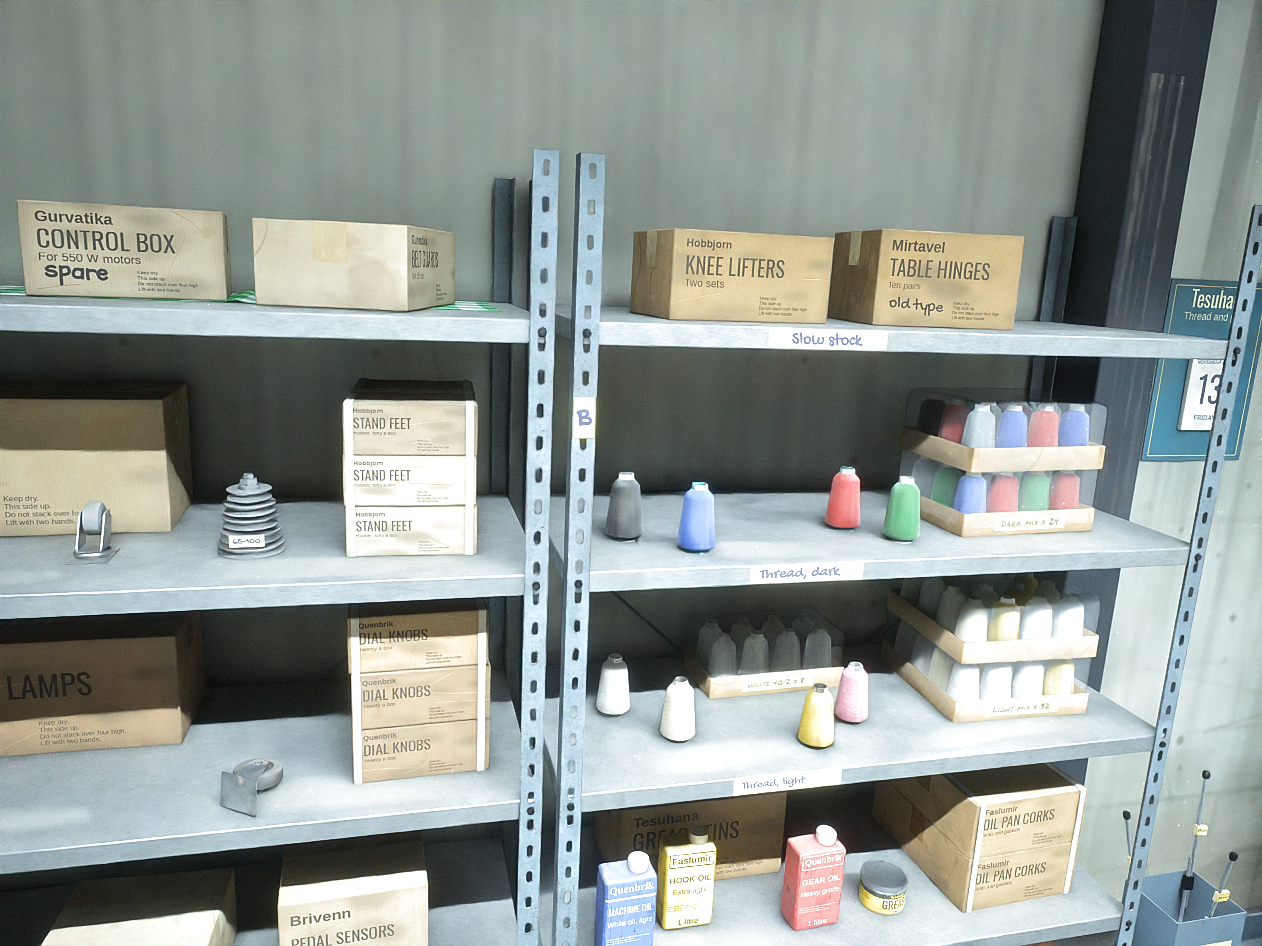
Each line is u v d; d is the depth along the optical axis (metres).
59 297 1.293
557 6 1.679
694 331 1.352
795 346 1.397
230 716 1.673
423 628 1.453
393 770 1.489
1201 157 2.090
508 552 1.471
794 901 1.747
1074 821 1.869
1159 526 2.297
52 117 1.523
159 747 1.559
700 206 1.827
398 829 1.412
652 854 1.838
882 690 1.900
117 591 1.233
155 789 1.438
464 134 1.688
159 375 1.651
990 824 1.802
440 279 1.473
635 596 1.981
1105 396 1.989
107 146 1.552
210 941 1.500
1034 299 2.064
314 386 1.721
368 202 1.673
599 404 1.866
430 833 1.985
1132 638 2.356
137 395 1.473
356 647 1.423
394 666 1.453
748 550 1.540
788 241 1.463
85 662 1.505
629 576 1.414
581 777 1.466
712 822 1.859
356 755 1.462
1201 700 2.464
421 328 1.255
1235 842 2.620
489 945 1.688
